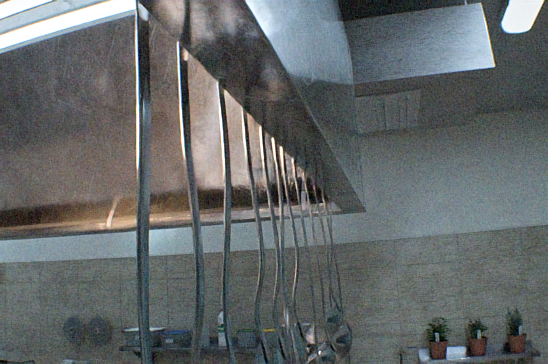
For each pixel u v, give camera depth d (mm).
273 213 533
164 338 3288
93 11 900
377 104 1640
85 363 3370
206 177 1274
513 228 2826
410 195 3044
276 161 585
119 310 3438
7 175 1359
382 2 1694
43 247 3737
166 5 276
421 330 2864
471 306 2809
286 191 629
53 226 1548
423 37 1471
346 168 821
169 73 1042
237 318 3191
